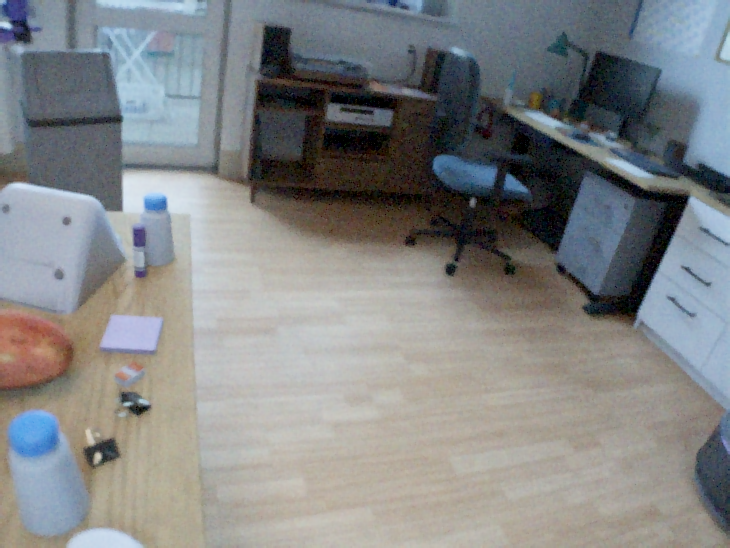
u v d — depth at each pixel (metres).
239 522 1.250
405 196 3.503
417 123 2.934
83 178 1.942
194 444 0.537
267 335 1.940
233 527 1.234
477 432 1.687
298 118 3.179
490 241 3.061
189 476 0.500
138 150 3.110
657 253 2.443
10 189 0.681
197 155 3.242
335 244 2.693
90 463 0.481
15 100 2.620
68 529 0.418
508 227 3.363
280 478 1.394
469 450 1.610
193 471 0.507
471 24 3.165
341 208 3.123
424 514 1.372
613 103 2.938
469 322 2.271
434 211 3.359
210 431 1.490
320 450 1.509
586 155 2.458
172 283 0.792
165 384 0.604
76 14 2.610
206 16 2.849
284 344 1.912
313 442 1.531
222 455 1.423
